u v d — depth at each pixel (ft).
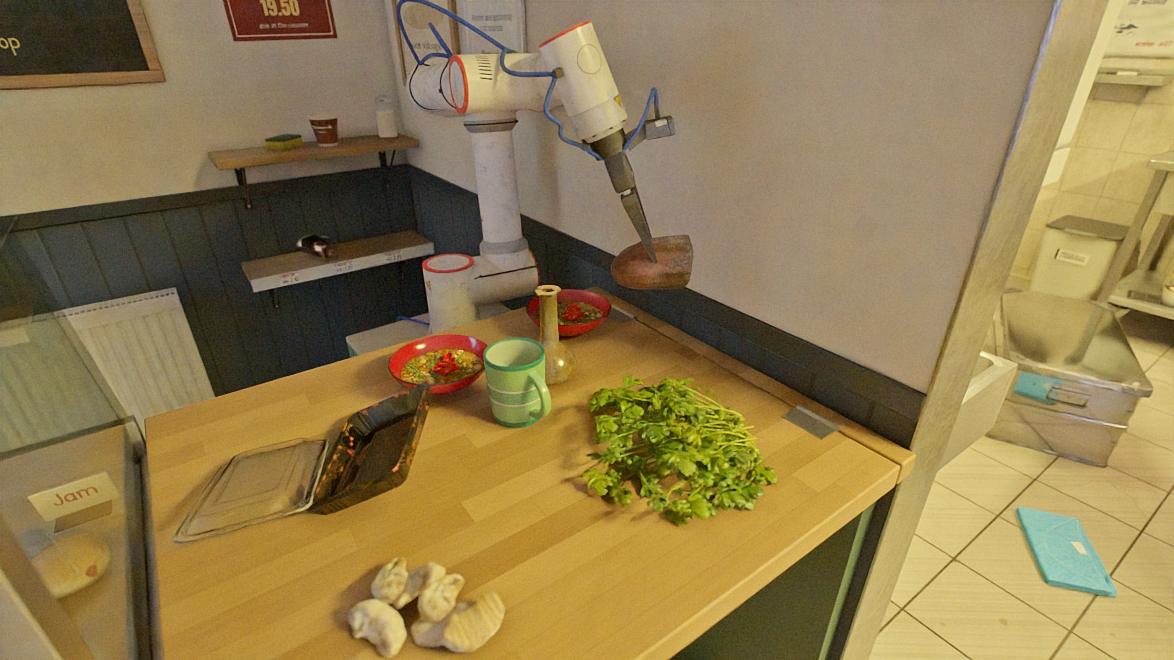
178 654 1.813
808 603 3.301
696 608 1.941
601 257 4.216
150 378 6.006
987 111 2.064
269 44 5.783
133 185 5.583
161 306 5.816
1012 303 8.443
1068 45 1.963
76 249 5.520
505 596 1.988
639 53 3.372
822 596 3.196
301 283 6.840
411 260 7.531
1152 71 9.880
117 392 5.887
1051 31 1.854
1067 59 2.002
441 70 3.105
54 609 1.228
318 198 6.592
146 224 5.760
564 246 4.588
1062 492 6.638
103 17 4.998
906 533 3.130
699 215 3.343
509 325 3.805
